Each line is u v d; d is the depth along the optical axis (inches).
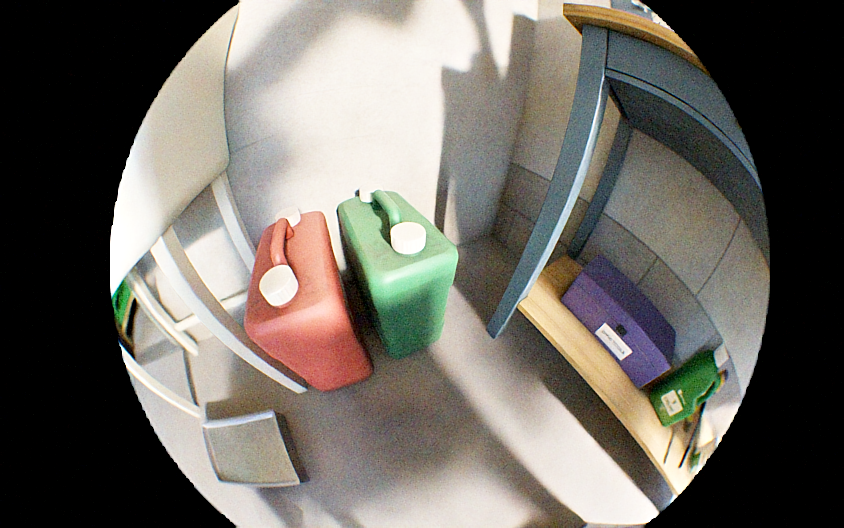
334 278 12.23
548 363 21.66
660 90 2.75
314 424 13.76
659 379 10.90
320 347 11.63
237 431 8.37
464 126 22.34
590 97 6.78
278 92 9.14
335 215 21.01
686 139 4.22
